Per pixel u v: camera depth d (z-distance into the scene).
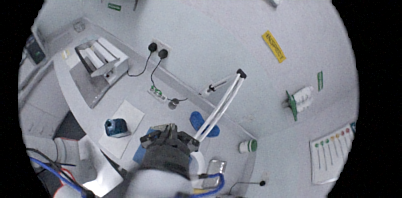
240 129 0.661
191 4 0.250
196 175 0.096
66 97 0.197
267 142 0.589
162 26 0.367
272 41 0.212
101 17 0.352
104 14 0.328
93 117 0.297
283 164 0.286
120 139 0.340
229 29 0.281
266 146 0.571
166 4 0.269
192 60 0.461
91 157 0.233
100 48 0.344
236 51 0.335
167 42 0.431
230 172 0.513
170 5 0.270
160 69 0.547
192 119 0.597
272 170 0.340
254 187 0.352
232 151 0.620
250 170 0.520
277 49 0.219
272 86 0.343
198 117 0.603
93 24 0.391
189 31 0.352
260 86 0.384
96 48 0.332
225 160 0.553
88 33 0.402
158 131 0.201
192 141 0.173
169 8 0.284
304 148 0.187
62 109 0.366
